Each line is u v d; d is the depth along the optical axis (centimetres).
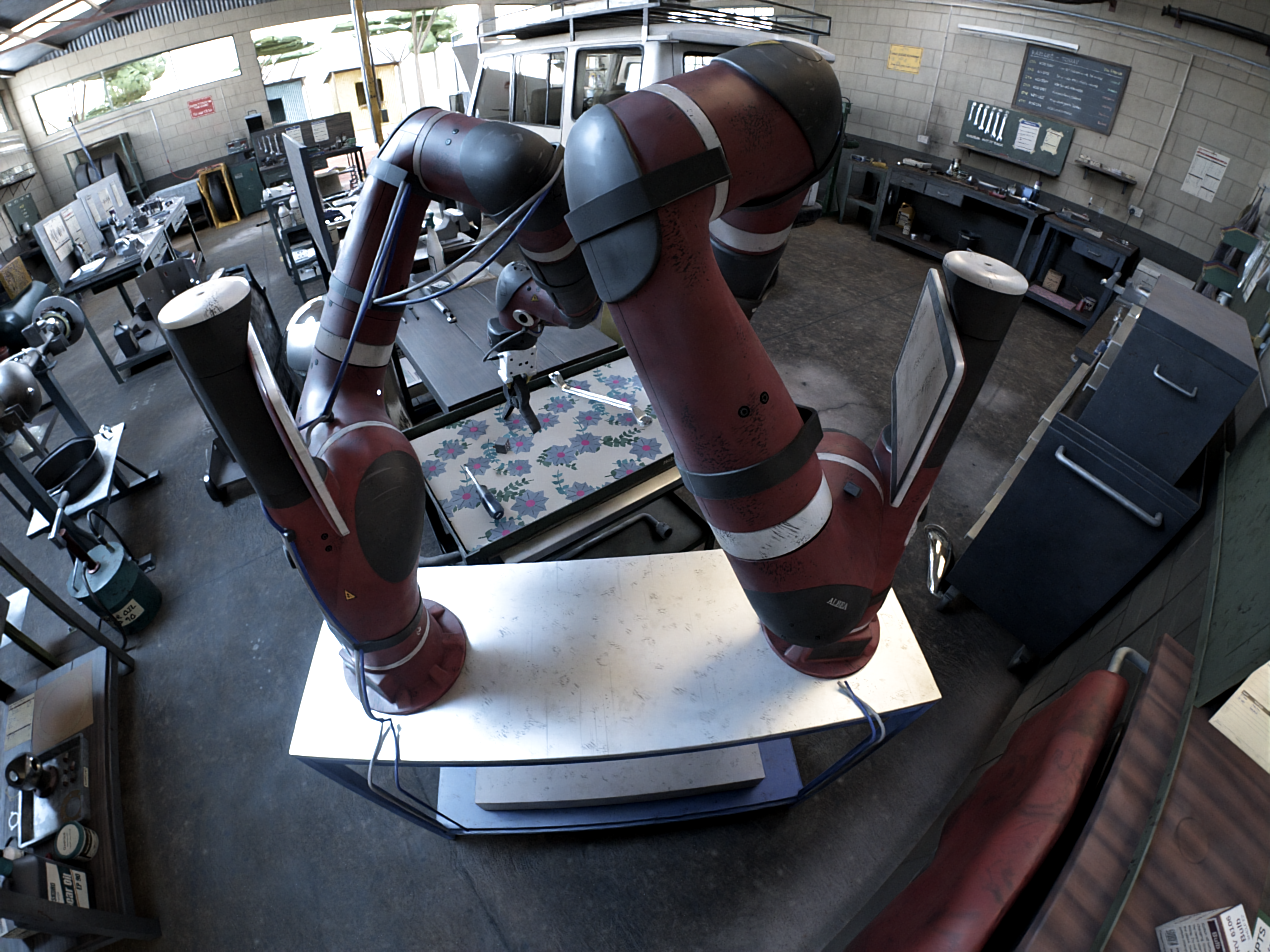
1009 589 147.8
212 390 35.4
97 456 168.5
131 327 349.8
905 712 70.9
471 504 103.4
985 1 335.0
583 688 72.3
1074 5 277.5
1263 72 183.1
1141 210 317.8
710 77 27.3
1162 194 298.3
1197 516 95.0
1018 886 46.7
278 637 166.5
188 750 130.6
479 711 69.0
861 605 44.0
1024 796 59.8
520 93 351.8
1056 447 119.6
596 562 89.5
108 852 90.3
